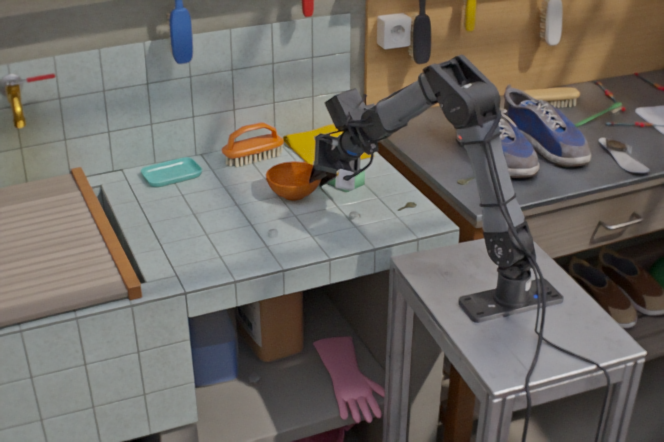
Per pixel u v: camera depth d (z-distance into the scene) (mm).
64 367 1683
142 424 1819
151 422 1826
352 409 2098
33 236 1845
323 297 2506
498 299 1684
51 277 1710
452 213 2062
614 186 2047
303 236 1887
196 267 1786
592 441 2494
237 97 2179
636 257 2902
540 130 2149
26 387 1669
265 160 2184
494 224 1627
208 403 2133
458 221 2044
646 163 2136
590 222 2088
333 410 2115
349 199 2021
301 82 2230
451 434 2271
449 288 1744
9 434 1701
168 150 2170
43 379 1676
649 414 2583
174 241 1871
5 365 1629
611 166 2120
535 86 2513
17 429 1703
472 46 2368
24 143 2015
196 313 1747
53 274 1726
